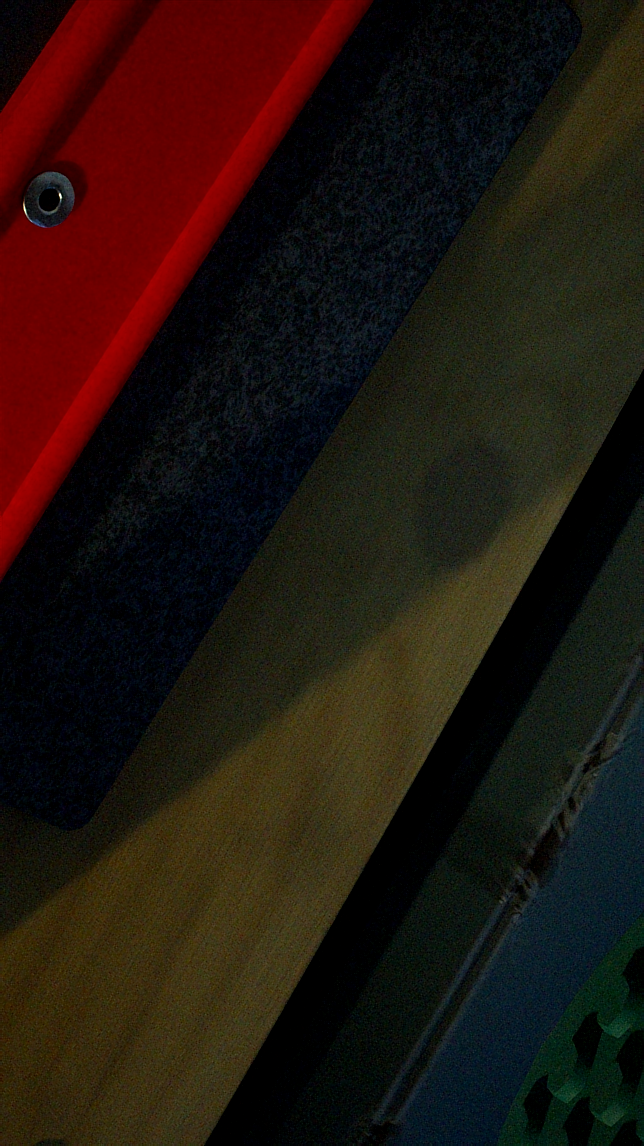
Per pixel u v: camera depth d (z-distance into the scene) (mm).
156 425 172
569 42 185
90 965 195
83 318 159
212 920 203
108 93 153
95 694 178
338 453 190
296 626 195
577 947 235
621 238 204
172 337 169
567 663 233
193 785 195
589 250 202
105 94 152
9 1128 196
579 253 201
